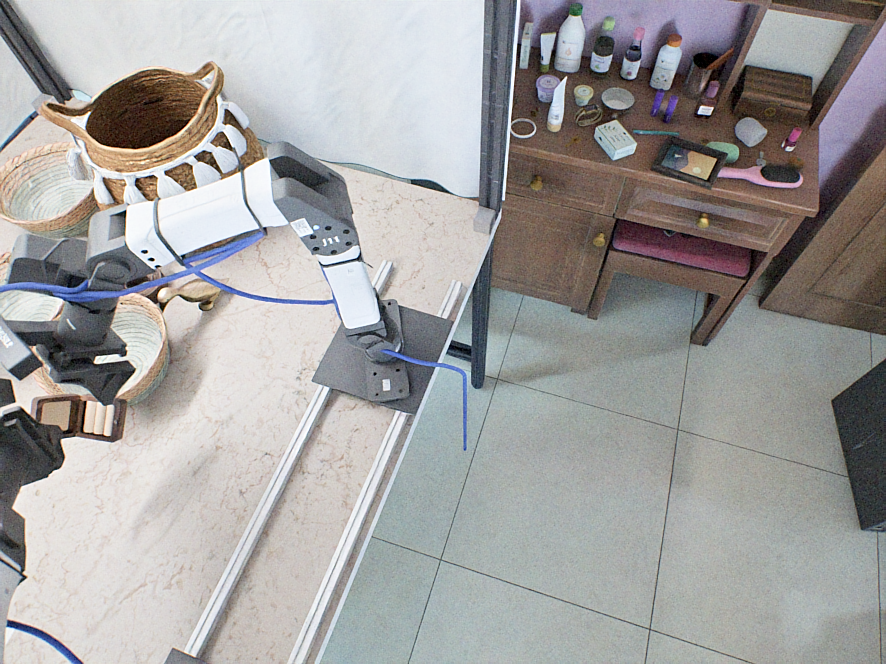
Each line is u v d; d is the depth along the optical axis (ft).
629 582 5.560
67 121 3.297
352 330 3.088
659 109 5.229
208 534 3.109
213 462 3.304
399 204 4.248
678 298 7.151
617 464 6.130
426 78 3.604
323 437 3.374
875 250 5.838
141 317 3.602
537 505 5.926
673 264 5.792
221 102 3.624
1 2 4.120
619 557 5.673
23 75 4.572
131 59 4.264
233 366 3.605
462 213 4.201
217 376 3.572
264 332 3.724
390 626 5.389
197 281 3.640
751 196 4.715
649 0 5.055
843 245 5.896
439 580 5.582
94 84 4.670
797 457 6.152
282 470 3.223
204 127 3.486
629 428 6.326
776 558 5.655
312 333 3.717
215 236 2.334
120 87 3.681
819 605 5.446
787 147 4.921
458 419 6.392
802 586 5.529
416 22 3.299
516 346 6.836
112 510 3.174
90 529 3.125
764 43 4.983
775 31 4.877
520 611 5.444
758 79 5.060
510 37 3.011
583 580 5.573
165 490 3.227
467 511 5.902
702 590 5.520
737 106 5.112
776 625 5.366
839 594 5.491
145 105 3.946
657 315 7.032
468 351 6.028
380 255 4.020
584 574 5.599
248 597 2.955
